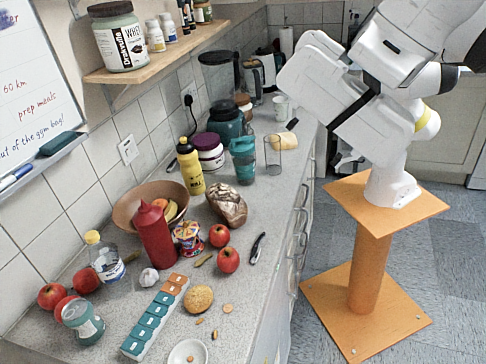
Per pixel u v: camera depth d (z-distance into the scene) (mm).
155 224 815
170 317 794
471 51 391
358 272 1502
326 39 411
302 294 1808
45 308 819
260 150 1380
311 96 437
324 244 2081
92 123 1003
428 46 341
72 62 910
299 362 1522
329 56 416
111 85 1062
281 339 1238
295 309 1740
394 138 410
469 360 1461
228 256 860
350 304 1686
